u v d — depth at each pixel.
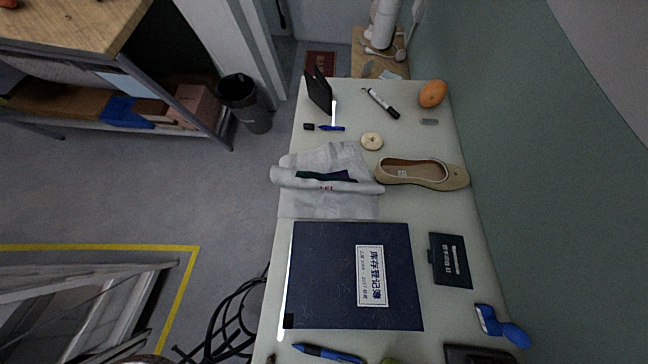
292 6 1.725
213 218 1.259
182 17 1.106
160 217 1.260
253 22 1.091
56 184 1.346
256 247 1.188
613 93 0.214
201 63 1.374
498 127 0.337
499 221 0.324
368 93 0.491
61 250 1.186
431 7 0.631
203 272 1.132
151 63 1.419
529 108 0.289
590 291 0.221
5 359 0.840
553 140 0.256
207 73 1.345
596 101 0.224
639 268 0.193
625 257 0.200
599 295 0.215
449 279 0.309
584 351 0.228
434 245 0.330
